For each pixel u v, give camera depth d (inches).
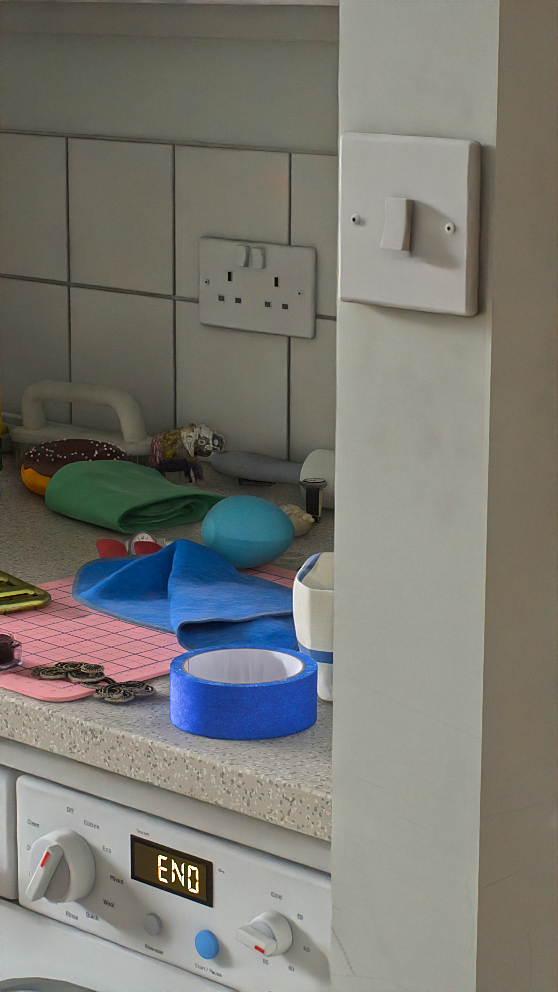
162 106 90.72
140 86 91.34
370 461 47.95
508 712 47.71
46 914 64.81
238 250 87.88
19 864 65.23
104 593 70.33
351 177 46.63
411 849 48.89
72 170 94.02
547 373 46.96
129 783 61.77
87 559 76.10
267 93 87.01
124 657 64.70
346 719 49.53
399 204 45.63
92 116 93.39
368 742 49.22
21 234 96.68
